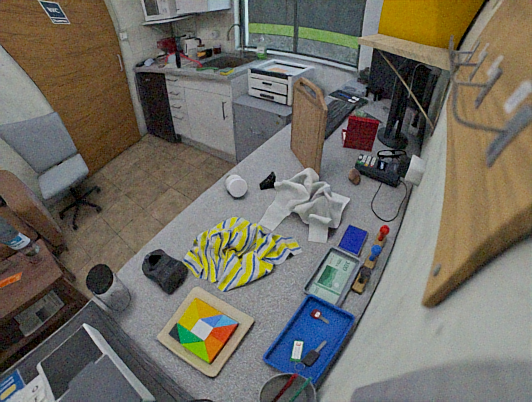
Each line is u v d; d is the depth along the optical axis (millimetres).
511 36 211
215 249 697
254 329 573
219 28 2155
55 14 1574
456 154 244
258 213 831
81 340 381
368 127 982
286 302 624
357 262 692
